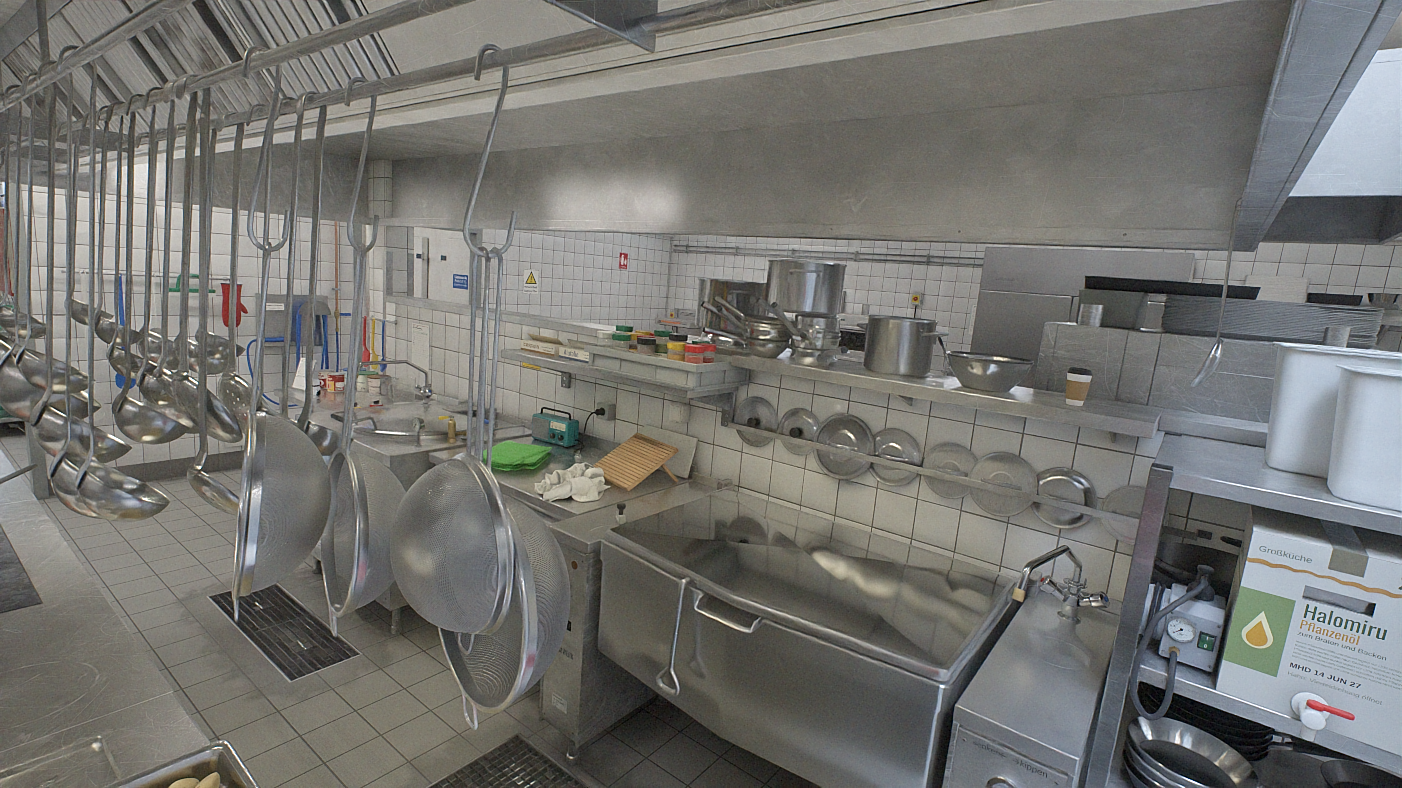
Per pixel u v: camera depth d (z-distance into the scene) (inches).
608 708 92.82
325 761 91.07
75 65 24.90
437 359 165.44
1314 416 54.86
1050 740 52.87
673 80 34.91
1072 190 79.17
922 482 91.96
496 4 36.33
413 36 41.89
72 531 154.17
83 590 60.55
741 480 111.01
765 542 82.21
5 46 89.31
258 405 33.81
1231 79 67.46
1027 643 67.91
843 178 96.87
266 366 206.97
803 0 14.13
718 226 109.38
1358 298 187.16
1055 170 80.08
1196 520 73.33
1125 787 59.75
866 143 94.29
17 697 46.13
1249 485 50.55
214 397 29.71
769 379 105.93
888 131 92.20
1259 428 70.58
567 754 94.40
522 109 105.47
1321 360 54.05
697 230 112.11
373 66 47.29
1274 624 50.11
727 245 326.37
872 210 94.59
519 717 103.22
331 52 48.58
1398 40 116.87
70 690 47.27
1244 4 51.56
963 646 62.45
